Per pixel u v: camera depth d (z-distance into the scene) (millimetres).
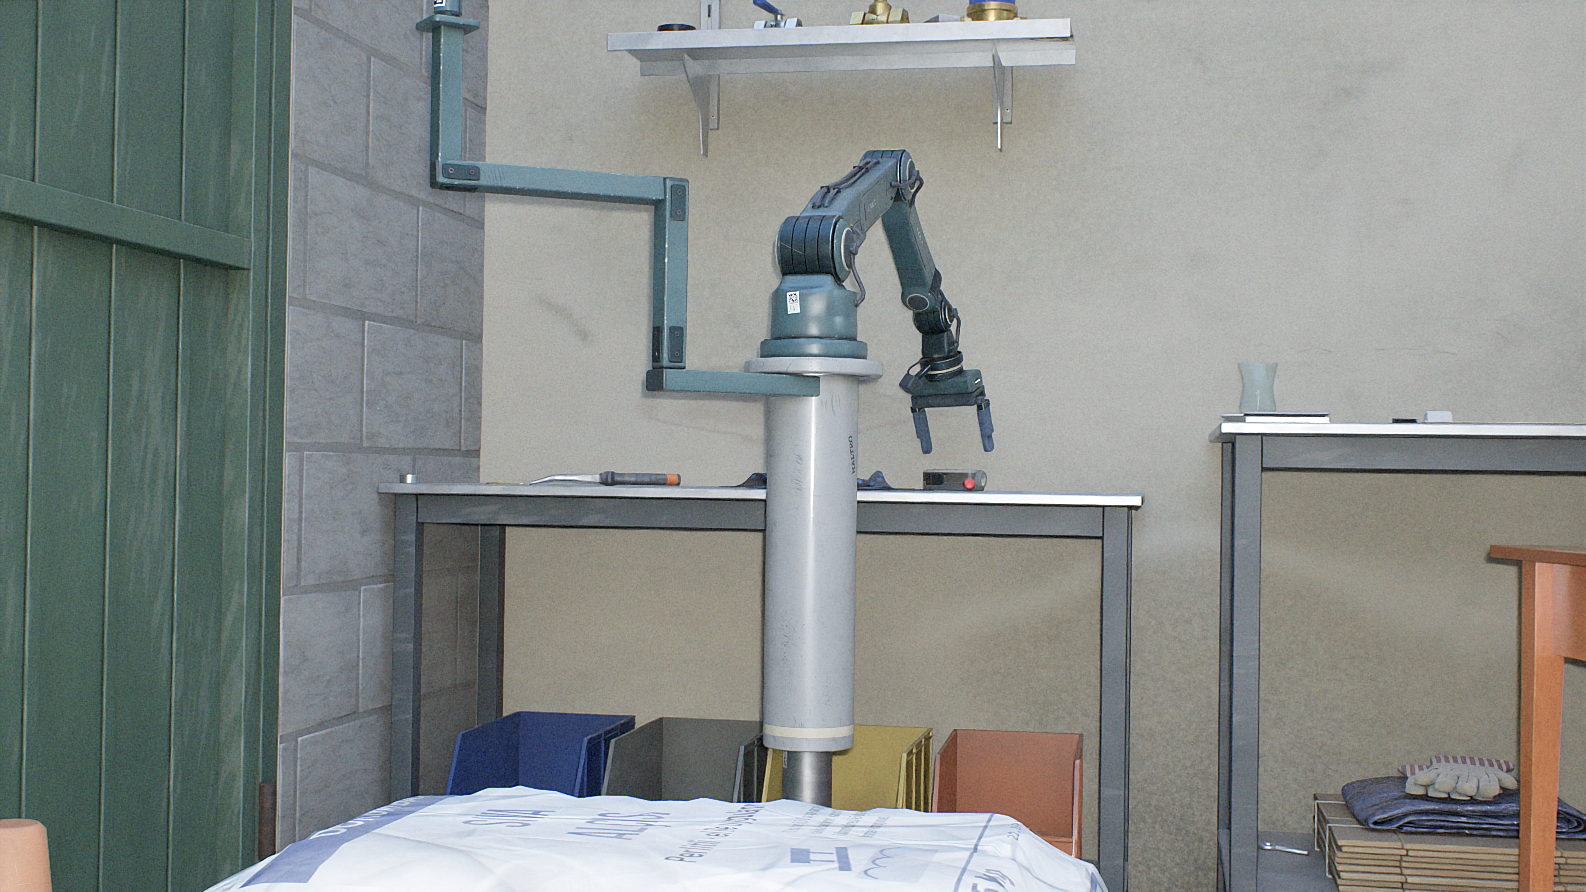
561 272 3270
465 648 3230
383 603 2884
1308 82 3031
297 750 2605
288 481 2566
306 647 2625
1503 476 2962
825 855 1320
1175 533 3059
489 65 3303
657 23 3245
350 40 2748
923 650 3135
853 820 1455
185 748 2374
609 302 3253
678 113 3235
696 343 3221
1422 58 2998
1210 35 3063
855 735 3094
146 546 2277
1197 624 3049
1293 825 3014
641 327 3241
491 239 3297
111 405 2188
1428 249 2990
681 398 3224
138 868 2267
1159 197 3074
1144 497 2925
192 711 2390
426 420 3045
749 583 3195
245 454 2459
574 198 2214
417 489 2838
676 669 3217
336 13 2699
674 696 3217
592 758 2932
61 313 2095
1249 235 3045
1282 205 3036
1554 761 2211
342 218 2726
